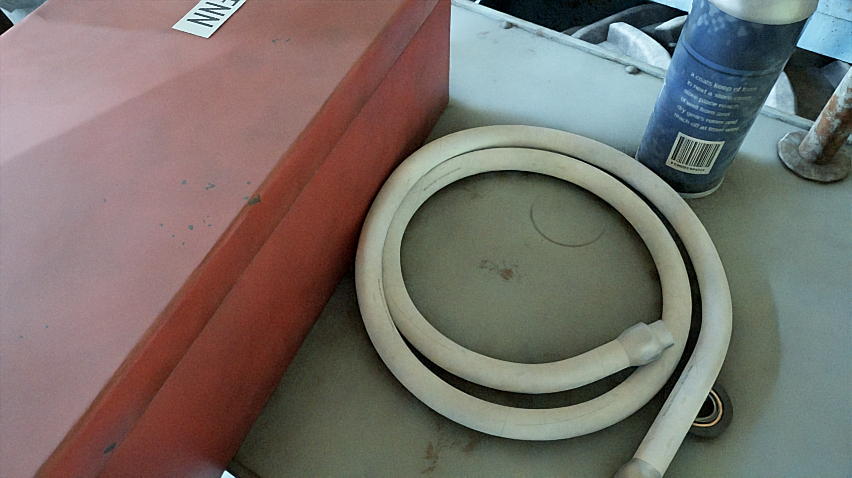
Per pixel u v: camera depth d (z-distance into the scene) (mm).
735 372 382
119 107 322
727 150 426
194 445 307
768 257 432
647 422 365
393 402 374
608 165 469
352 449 358
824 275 422
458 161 464
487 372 367
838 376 380
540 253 436
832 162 476
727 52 366
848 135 454
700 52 378
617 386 366
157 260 266
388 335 377
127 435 254
